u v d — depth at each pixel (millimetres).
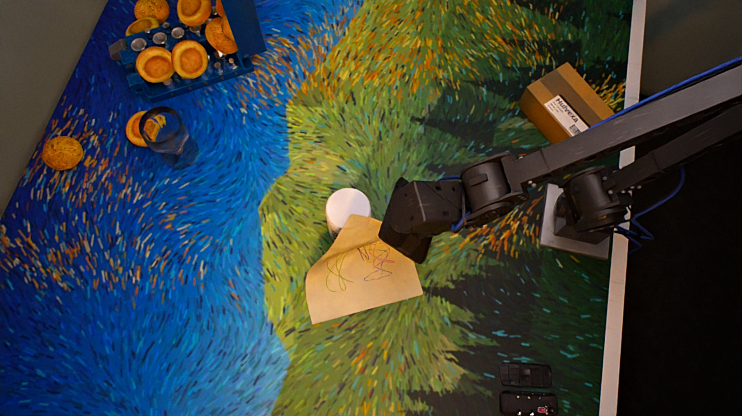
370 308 999
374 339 984
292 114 1139
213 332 985
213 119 1133
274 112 1140
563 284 1022
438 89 1163
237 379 958
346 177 1091
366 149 1113
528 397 936
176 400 945
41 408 939
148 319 991
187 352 972
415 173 1096
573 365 972
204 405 943
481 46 1202
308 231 1052
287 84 1163
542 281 1023
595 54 1198
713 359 1792
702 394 1754
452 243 1047
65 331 983
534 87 1086
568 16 1232
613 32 1218
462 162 1105
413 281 1020
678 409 1738
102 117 1131
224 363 967
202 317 994
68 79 1275
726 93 589
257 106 1144
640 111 631
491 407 946
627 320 1831
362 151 1111
